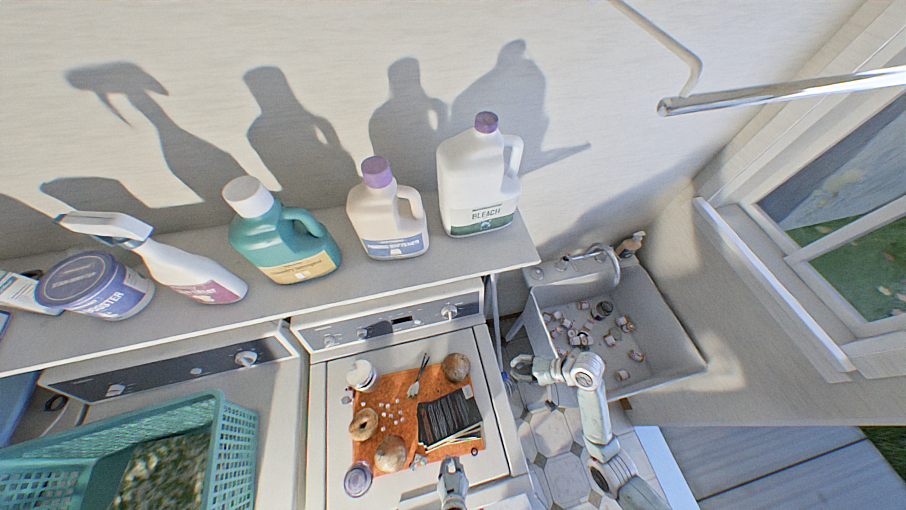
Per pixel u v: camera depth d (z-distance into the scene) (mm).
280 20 435
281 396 1017
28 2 363
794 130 802
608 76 647
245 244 508
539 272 1339
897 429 1772
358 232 597
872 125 1440
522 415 1794
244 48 452
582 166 886
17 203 569
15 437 939
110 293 549
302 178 679
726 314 1082
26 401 985
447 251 707
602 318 1523
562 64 598
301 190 707
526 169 837
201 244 700
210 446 727
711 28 611
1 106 441
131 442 936
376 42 487
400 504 866
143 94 470
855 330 809
